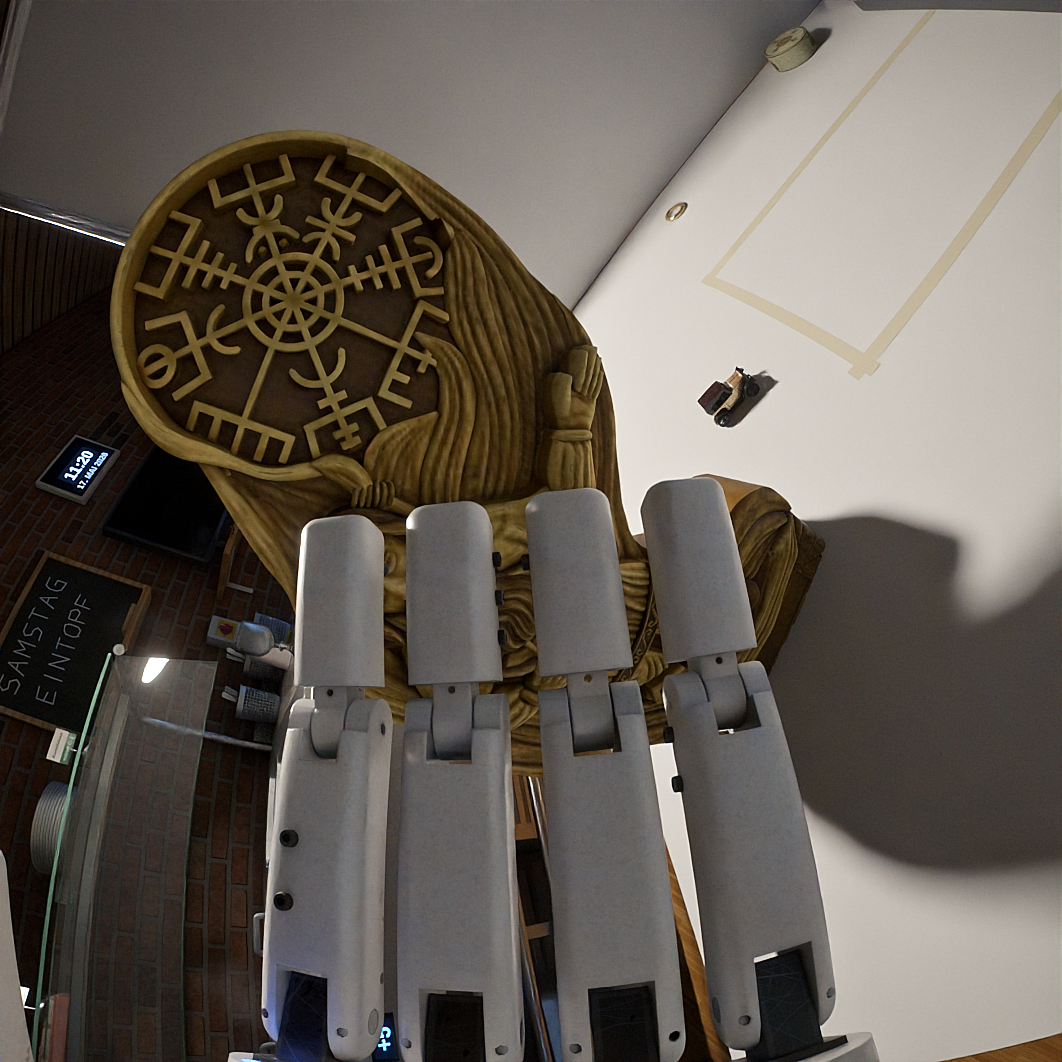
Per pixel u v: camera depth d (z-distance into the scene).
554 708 0.060
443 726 0.060
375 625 0.070
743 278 0.372
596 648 0.061
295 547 0.137
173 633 1.248
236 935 0.767
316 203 0.111
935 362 0.204
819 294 0.293
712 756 0.051
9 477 1.073
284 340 0.120
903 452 0.219
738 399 0.337
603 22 0.353
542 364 0.157
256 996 0.671
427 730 0.060
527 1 0.326
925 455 0.205
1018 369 0.154
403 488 0.147
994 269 0.164
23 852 0.542
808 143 0.316
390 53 0.354
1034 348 0.144
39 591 0.971
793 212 0.327
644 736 0.055
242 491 0.125
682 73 0.408
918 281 0.217
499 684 0.180
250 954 0.751
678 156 0.502
